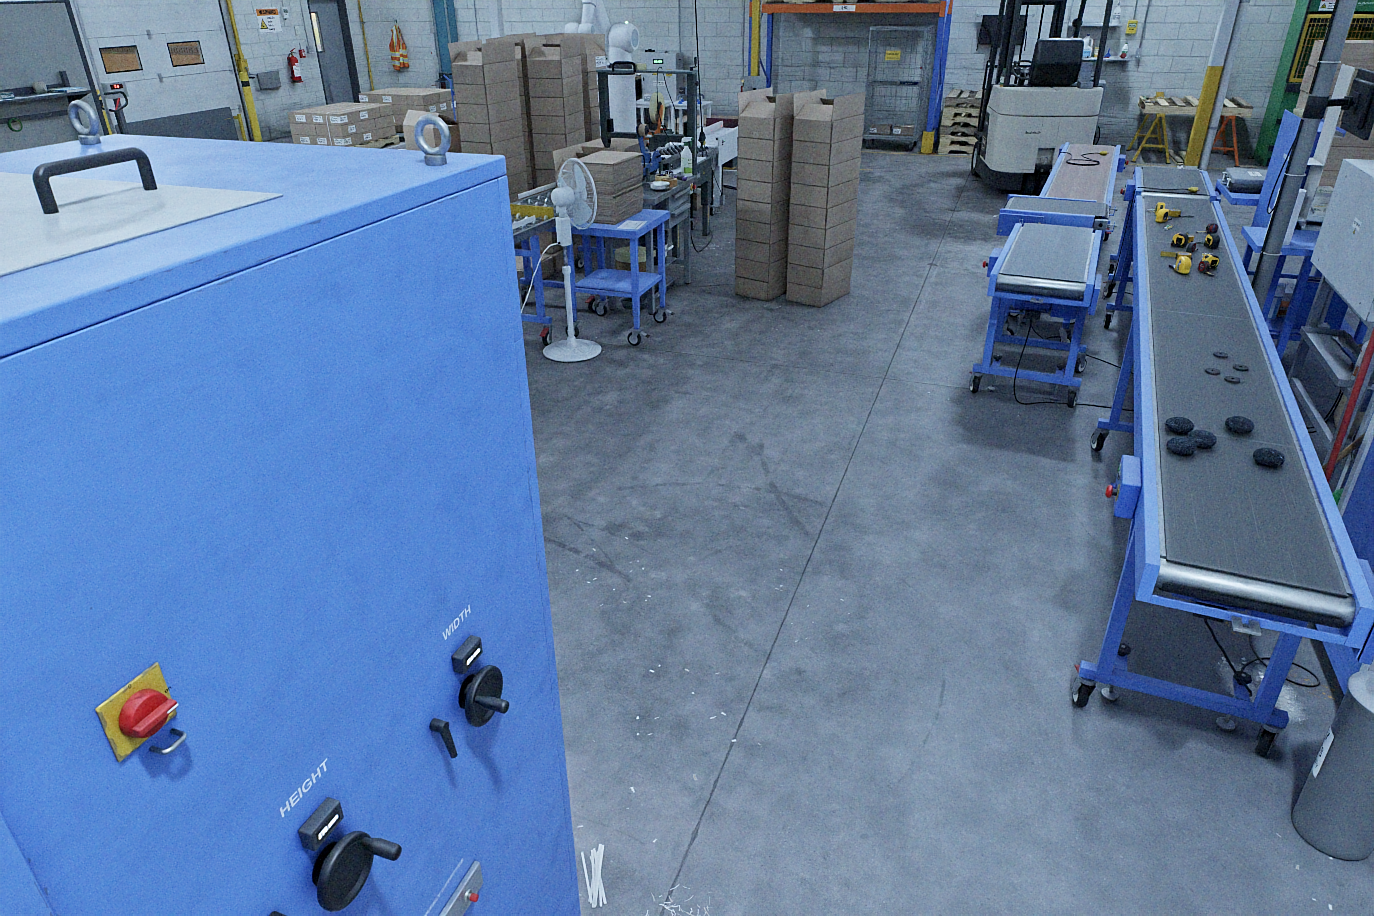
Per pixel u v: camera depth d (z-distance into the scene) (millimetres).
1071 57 9267
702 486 4376
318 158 1379
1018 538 3938
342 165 1322
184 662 948
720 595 3598
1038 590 3602
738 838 2578
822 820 2629
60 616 808
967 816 2636
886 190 10440
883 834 2584
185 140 1557
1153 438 2895
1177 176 6670
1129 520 4057
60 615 807
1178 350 3581
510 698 1689
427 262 1240
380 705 1296
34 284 806
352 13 15716
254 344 972
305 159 1372
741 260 6886
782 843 2561
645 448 4739
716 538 3966
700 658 3265
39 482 770
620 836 2588
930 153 12607
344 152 1425
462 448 1398
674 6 13991
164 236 957
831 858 2515
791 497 4273
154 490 881
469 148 7404
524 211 6089
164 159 1387
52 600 798
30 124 7219
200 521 939
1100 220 5529
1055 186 6692
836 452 4673
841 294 6943
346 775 1245
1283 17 11468
